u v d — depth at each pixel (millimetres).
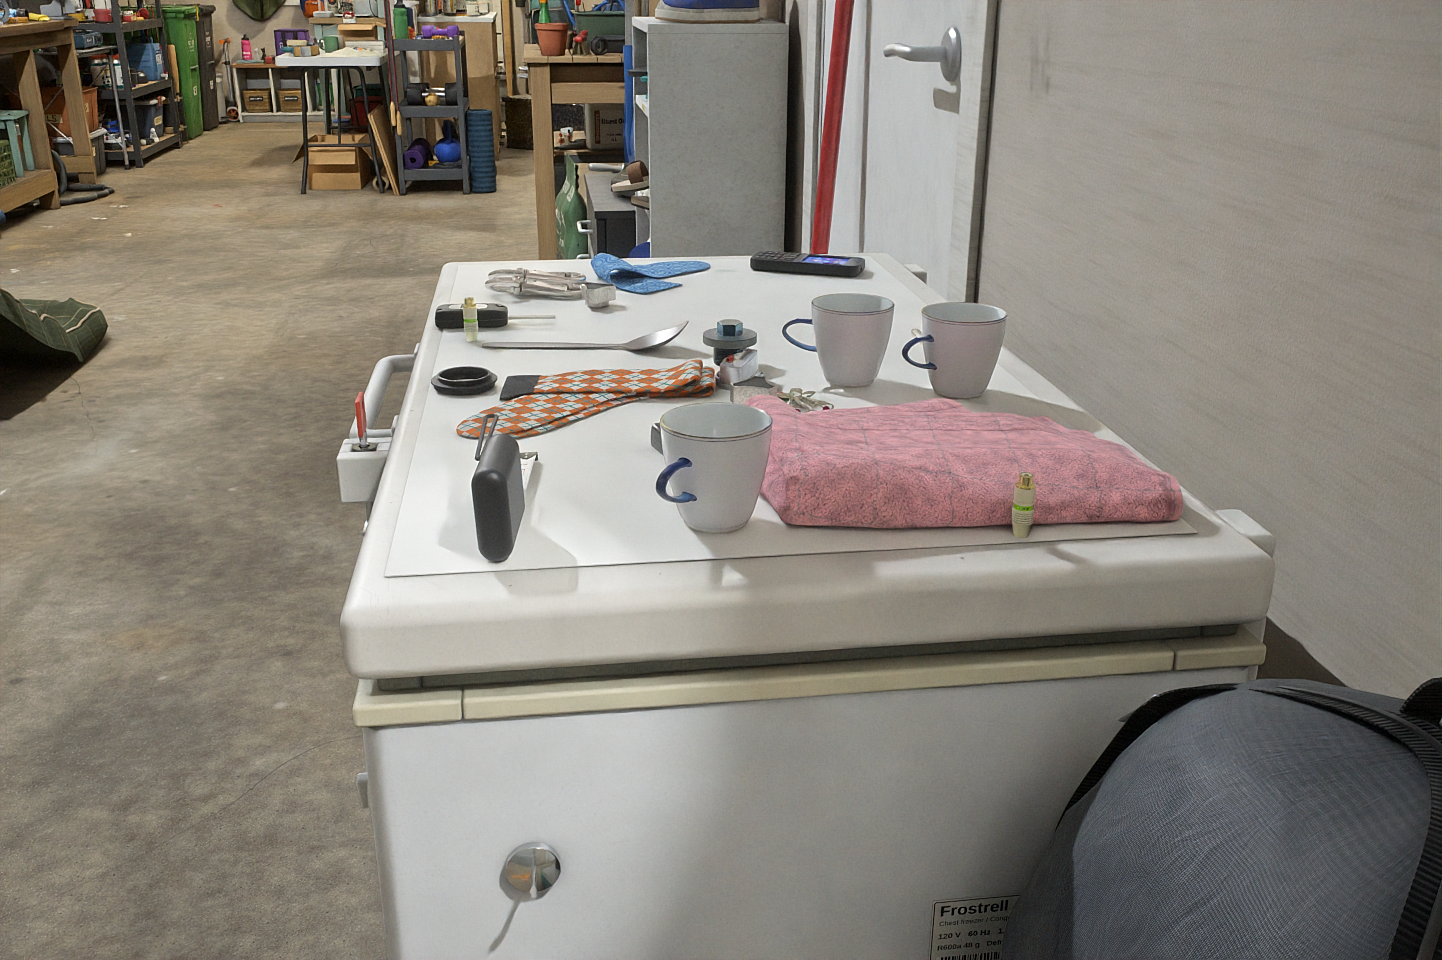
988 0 1432
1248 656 768
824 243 2112
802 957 804
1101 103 1185
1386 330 798
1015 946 704
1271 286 922
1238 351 969
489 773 725
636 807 747
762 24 2480
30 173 6564
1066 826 679
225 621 2519
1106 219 1185
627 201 3097
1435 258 751
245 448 3428
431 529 773
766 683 728
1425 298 761
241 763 2070
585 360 1111
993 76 1460
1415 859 506
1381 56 791
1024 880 807
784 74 2520
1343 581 853
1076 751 777
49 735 2141
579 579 714
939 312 1040
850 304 1070
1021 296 1405
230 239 6067
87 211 6734
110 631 2478
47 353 4024
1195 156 1020
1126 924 580
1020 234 1399
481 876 749
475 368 1052
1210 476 1019
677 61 2483
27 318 3725
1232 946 523
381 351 4307
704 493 752
